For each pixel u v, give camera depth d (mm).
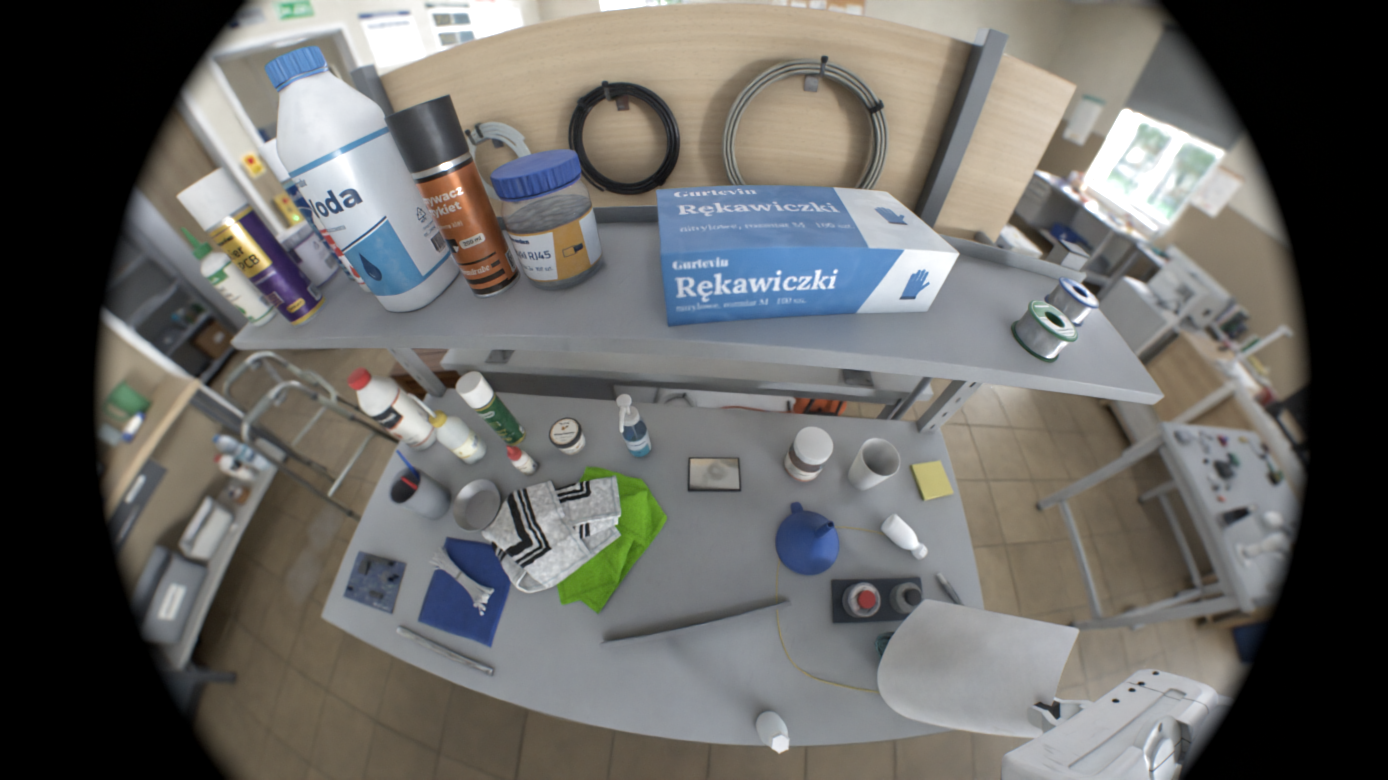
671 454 650
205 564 773
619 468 632
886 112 347
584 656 439
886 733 359
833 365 244
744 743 368
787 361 246
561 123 396
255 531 1123
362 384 484
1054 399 1649
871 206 253
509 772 744
